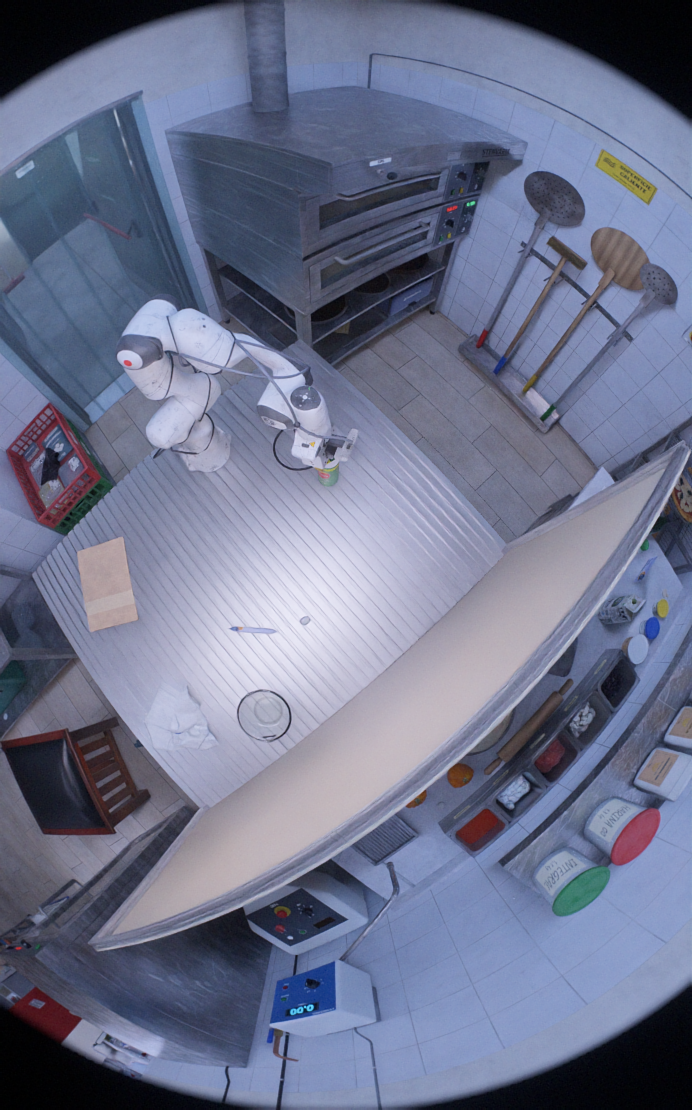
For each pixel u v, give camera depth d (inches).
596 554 24.99
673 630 53.00
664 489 20.43
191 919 15.99
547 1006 10.30
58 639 80.35
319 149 31.50
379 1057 11.15
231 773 52.00
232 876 21.14
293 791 32.64
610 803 28.33
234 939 46.77
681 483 59.52
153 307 32.78
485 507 95.36
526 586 34.22
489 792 49.42
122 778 76.48
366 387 100.18
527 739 51.93
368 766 25.95
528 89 19.97
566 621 19.04
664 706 31.04
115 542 56.98
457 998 19.69
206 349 34.29
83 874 77.24
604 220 41.72
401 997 24.25
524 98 23.69
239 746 52.70
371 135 32.76
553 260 61.18
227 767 52.44
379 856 50.35
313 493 58.37
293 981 28.43
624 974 7.74
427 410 99.28
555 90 15.63
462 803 52.02
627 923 15.48
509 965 21.45
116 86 15.19
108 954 24.09
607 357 69.69
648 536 59.03
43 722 85.69
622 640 56.17
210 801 51.17
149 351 32.60
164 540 57.25
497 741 53.83
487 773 51.61
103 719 86.56
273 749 52.75
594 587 19.30
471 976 22.93
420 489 59.05
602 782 29.95
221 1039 16.18
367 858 49.99
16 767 59.50
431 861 50.58
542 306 74.62
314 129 33.18
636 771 29.94
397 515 57.93
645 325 54.05
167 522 57.65
